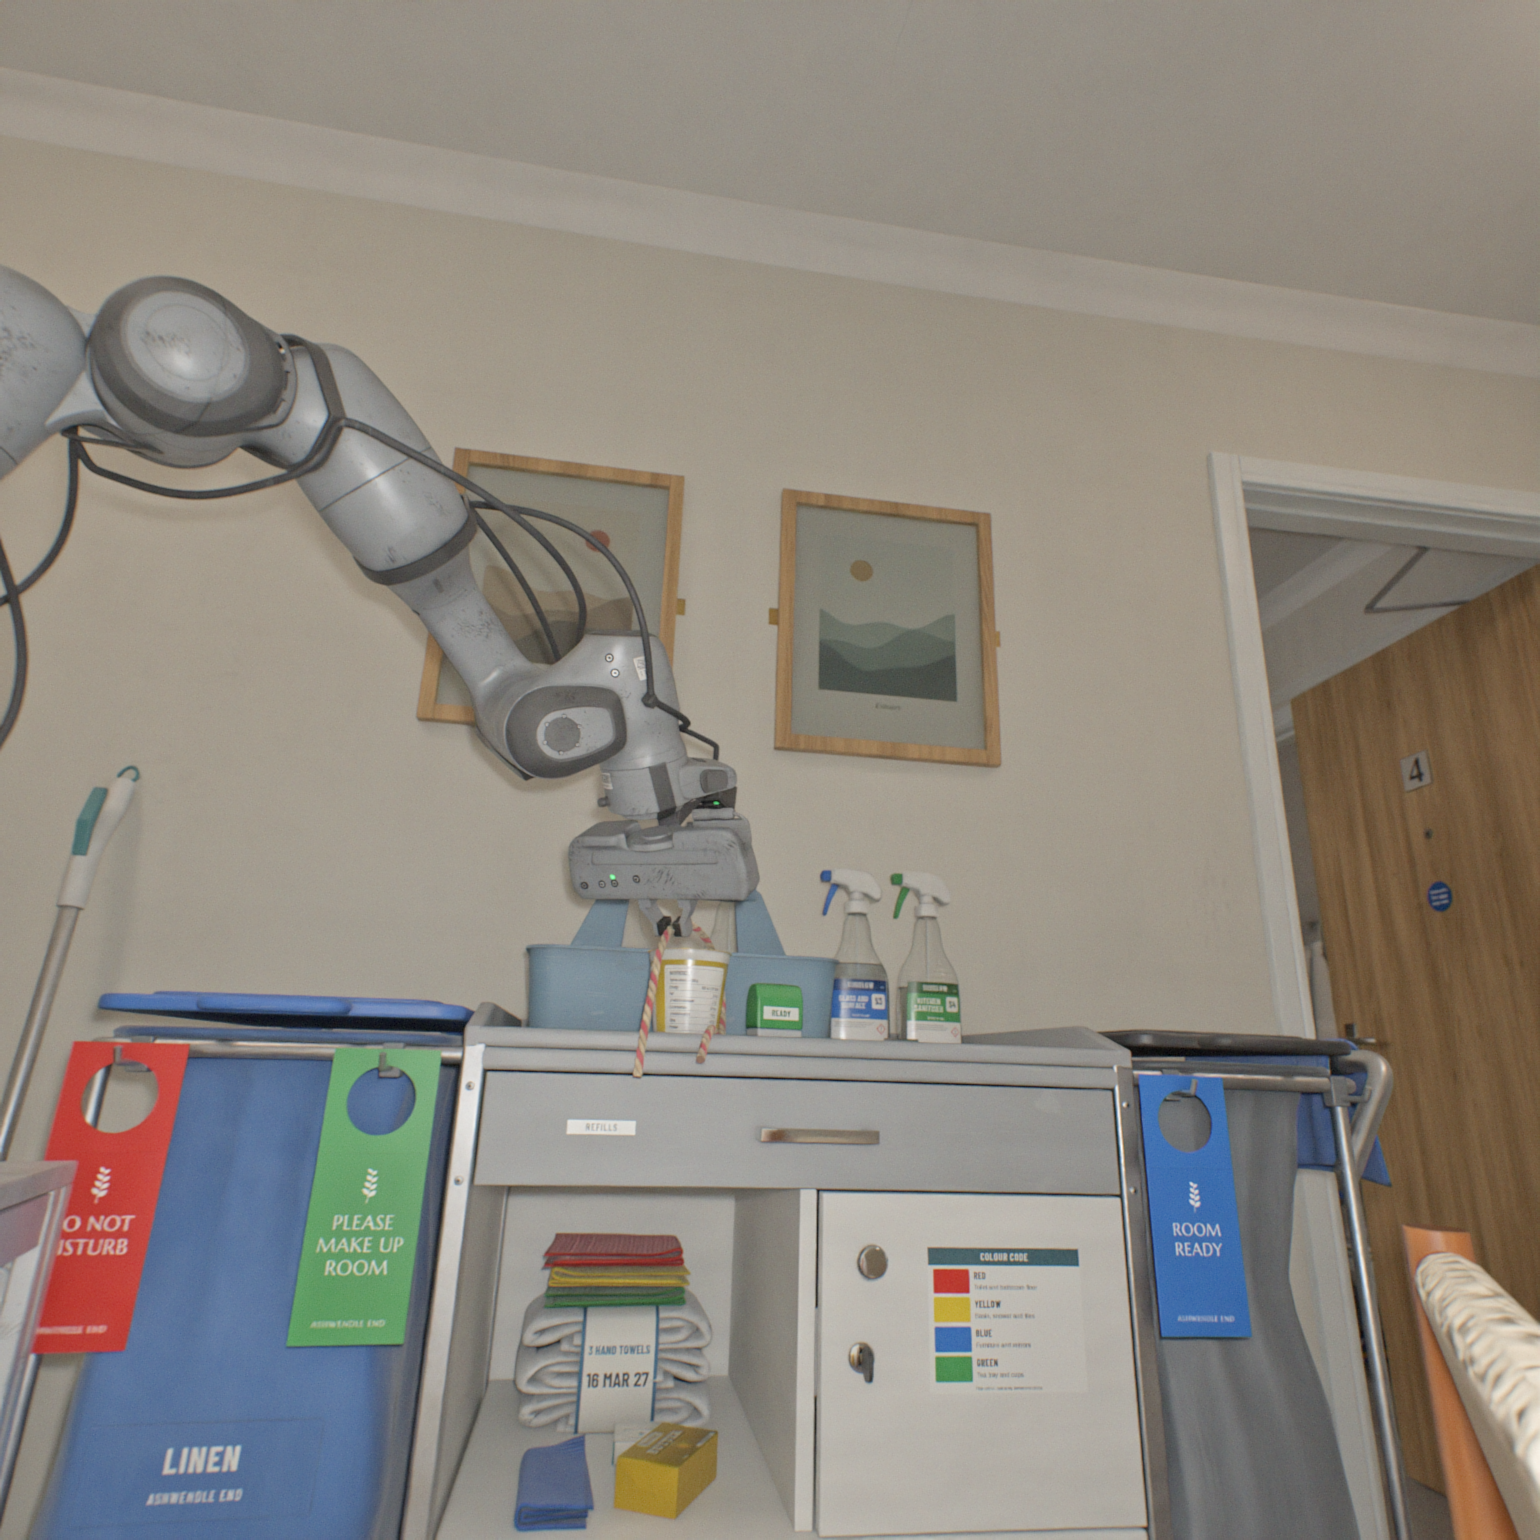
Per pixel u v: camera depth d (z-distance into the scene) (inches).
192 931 55.95
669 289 74.50
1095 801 67.87
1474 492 81.05
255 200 70.67
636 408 70.96
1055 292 80.14
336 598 63.07
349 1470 32.55
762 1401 40.70
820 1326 34.83
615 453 69.59
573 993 44.02
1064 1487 34.53
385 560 32.02
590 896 40.34
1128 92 65.86
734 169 72.10
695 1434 37.49
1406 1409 96.28
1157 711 70.81
